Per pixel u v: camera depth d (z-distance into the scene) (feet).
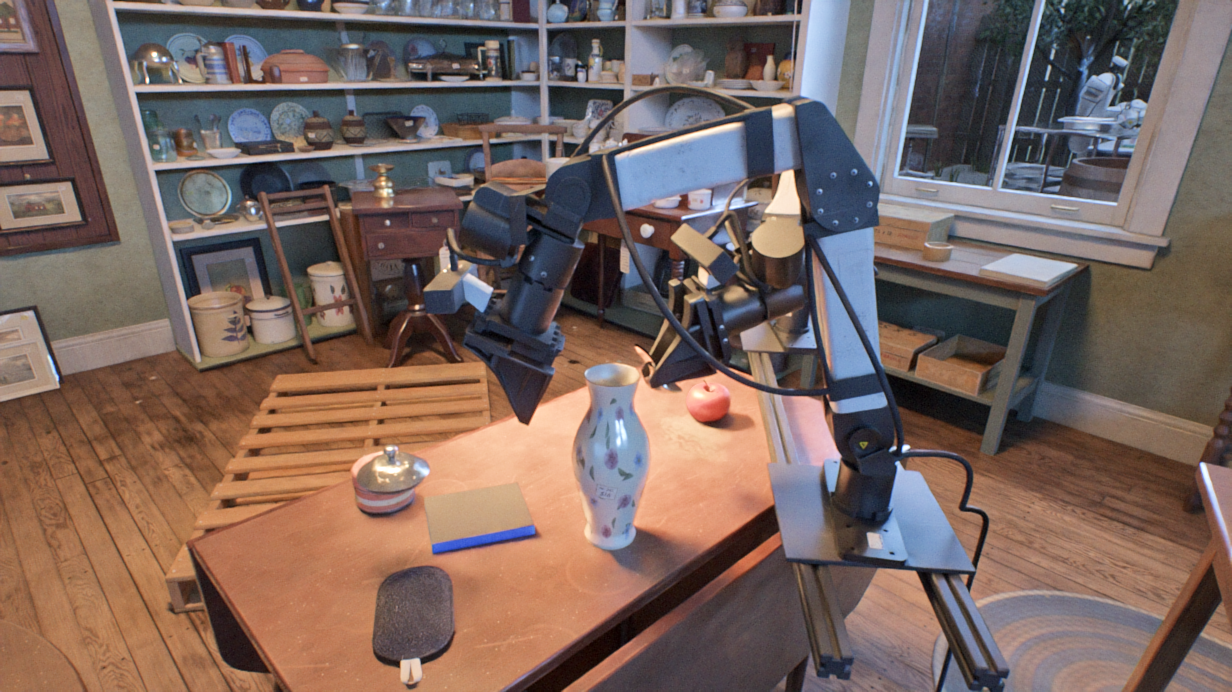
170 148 9.866
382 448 7.361
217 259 10.656
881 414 2.438
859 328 2.077
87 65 8.973
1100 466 7.906
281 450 8.002
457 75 12.518
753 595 2.784
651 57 11.301
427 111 12.296
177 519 6.794
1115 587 6.076
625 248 9.196
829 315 2.344
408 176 12.460
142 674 5.096
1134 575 6.222
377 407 8.217
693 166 2.187
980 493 7.379
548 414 3.691
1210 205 7.248
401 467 2.425
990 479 7.630
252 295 11.088
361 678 2.112
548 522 2.833
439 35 12.064
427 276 11.540
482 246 2.354
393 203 9.168
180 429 8.418
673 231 8.371
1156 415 8.076
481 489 2.964
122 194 9.644
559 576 2.538
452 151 12.907
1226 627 5.658
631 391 2.443
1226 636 5.569
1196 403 7.796
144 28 9.258
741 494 3.033
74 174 9.168
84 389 9.382
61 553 6.312
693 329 2.627
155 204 9.206
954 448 8.235
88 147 9.161
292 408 8.832
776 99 10.443
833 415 2.457
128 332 10.162
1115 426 8.389
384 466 2.424
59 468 7.598
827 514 2.703
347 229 10.521
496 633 2.284
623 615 2.412
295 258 11.531
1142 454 8.162
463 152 13.070
